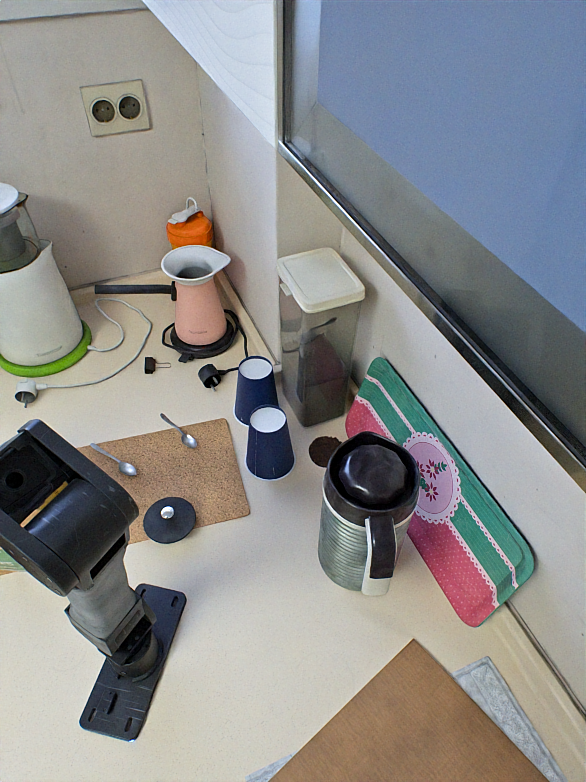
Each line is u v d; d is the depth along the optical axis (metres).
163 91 1.031
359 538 0.697
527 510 0.673
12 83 0.932
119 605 0.597
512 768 0.664
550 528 0.642
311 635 0.772
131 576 0.826
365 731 0.688
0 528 0.418
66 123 1.004
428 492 0.841
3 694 0.719
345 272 0.849
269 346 1.106
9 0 0.848
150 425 1.020
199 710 0.708
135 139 1.069
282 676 0.736
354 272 0.929
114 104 1.002
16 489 0.467
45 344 1.059
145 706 0.702
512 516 0.706
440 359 0.758
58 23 0.901
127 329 1.197
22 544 0.418
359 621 0.785
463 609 0.786
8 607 0.794
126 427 1.016
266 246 0.939
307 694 0.722
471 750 0.676
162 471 0.947
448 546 0.813
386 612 0.794
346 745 0.678
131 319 1.219
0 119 0.960
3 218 0.902
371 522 0.650
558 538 0.634
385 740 0.682
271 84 0.340
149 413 1.039
